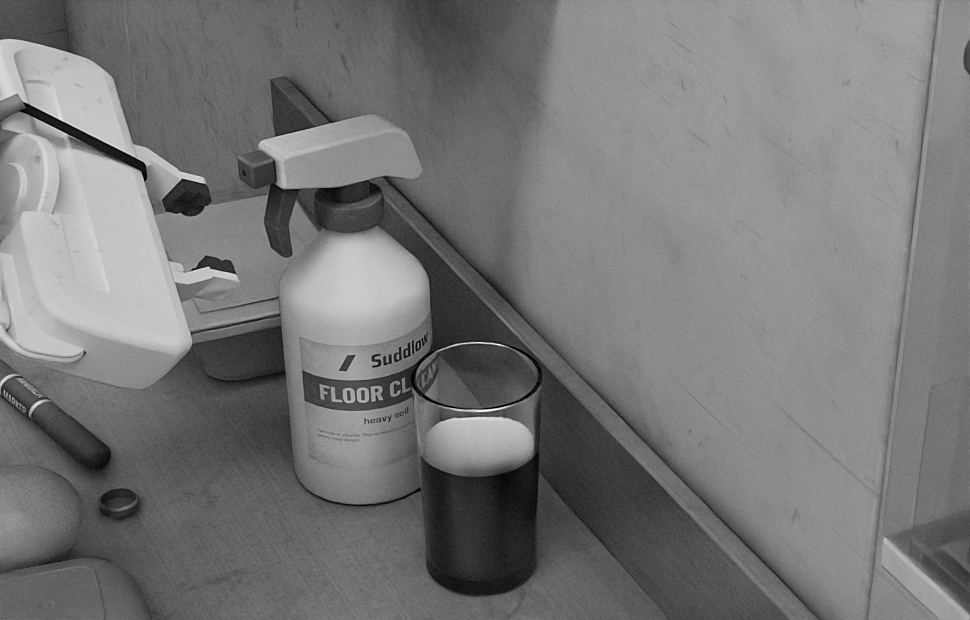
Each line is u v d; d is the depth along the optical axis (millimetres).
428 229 1223
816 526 890
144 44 1803
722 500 970
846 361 830
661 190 944
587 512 1087
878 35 749
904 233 767
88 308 848
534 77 1043
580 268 1053
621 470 1030
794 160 827
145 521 1099
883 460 826
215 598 1041
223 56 1575
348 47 1298
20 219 868
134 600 988
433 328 1239
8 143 911
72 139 929
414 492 1122
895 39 739
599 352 1058
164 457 1153
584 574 1058
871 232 788
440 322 1224
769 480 920
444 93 1165
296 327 1057
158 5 1720
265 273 1219
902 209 764
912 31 728
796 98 813
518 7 1039
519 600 1039
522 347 1112
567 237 1058
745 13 832
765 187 854
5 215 890
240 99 1562
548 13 1008
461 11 1110
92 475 1137
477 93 1120
